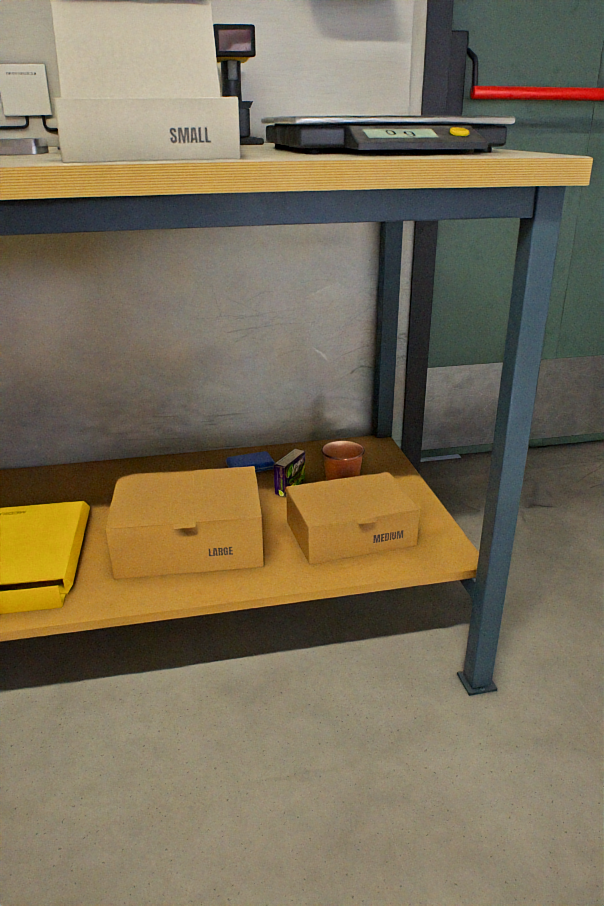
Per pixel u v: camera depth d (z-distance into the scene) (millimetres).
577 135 1742
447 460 2076
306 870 939
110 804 1032
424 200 844
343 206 827
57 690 1241
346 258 1532
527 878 925
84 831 991
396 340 1583
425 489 1450
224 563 1187
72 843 974
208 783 1065
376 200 832
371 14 1313
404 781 1067
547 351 1996
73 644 1352
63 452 1590
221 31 1130
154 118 754
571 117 1719
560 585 1516
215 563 1184
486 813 1015
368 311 1596
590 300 1953
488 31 1594
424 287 1590
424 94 1409
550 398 2066
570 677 1265
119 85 856
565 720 1173
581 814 1011
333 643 1353
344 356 1632
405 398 1705
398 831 991
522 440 1022
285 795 1046
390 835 985
